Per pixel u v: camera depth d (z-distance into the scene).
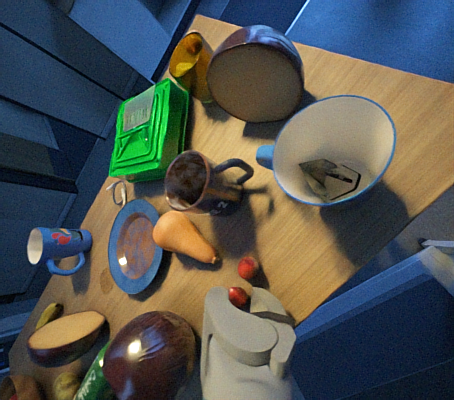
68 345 0.373
